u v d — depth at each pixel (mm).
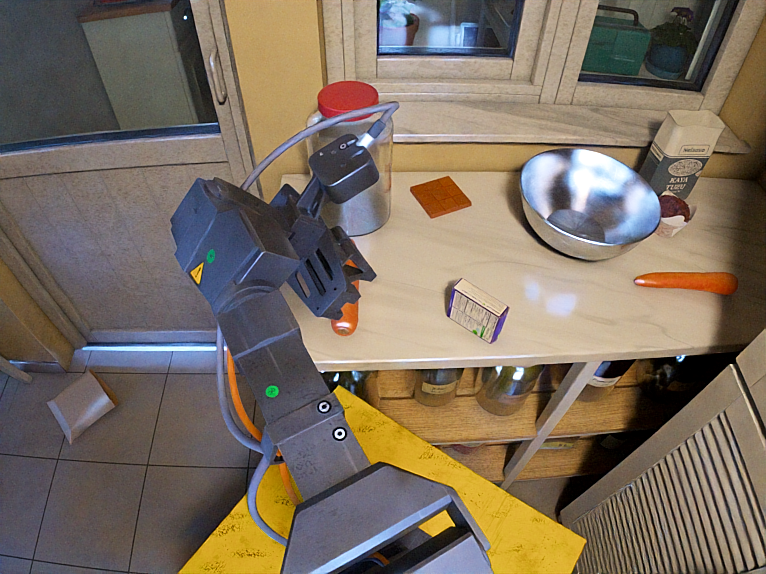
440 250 869
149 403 1580
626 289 818
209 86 981
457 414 1084
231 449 1490
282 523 633
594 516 1088
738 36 856
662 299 804
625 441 1380
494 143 966
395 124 932
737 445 621
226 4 728
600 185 928
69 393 1523
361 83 763
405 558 237
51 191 1170
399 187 977
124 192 1193
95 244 1334
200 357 1700
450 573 217
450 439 1047
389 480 246
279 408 273
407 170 1014
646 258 865
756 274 844
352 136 411
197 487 1409
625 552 922
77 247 1340
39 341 1485
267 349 296
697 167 887
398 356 732
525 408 1093
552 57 916
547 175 932
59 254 1358
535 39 912
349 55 907
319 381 284
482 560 222
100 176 1146
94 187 1172
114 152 1079
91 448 1467
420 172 1008
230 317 305
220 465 1456
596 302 799
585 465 1337
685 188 932
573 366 859
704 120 870
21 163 1075
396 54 949
